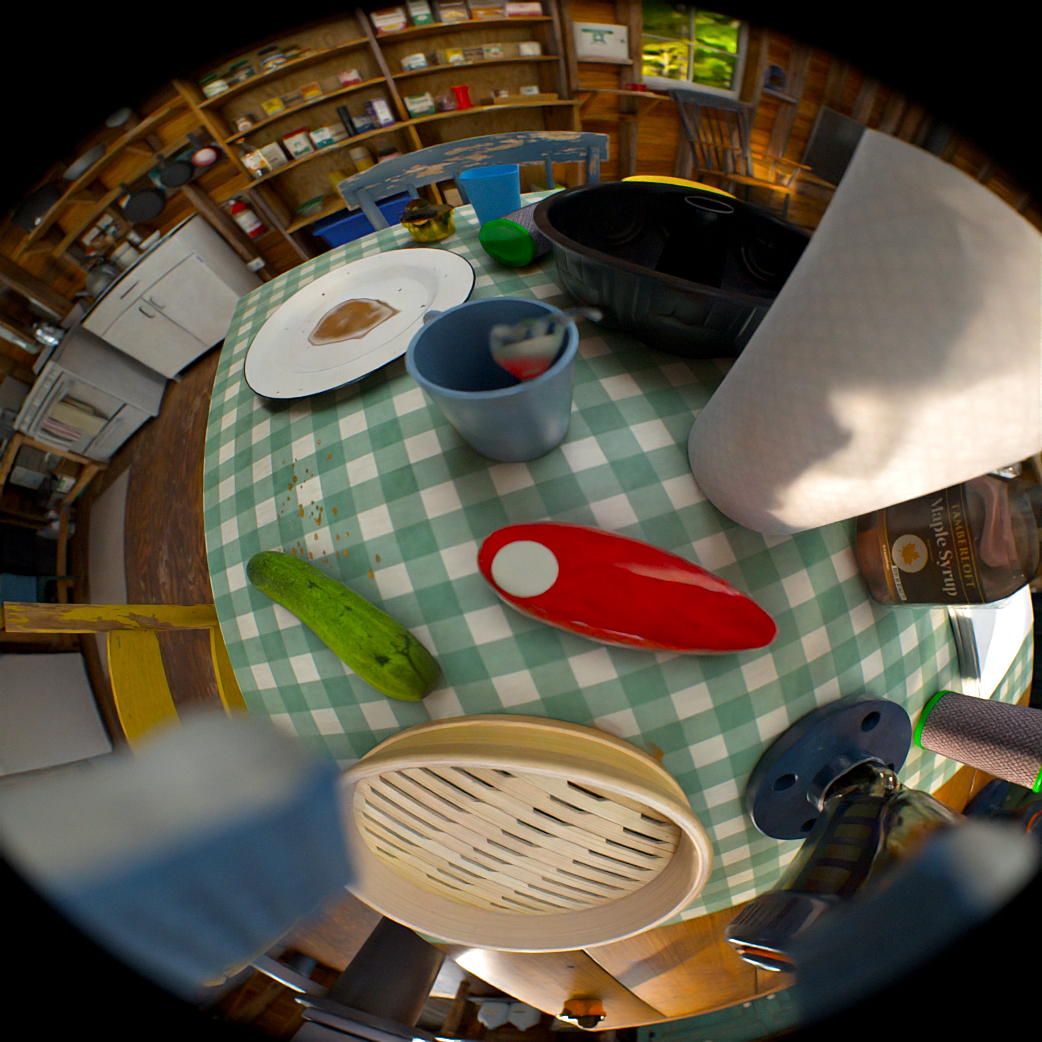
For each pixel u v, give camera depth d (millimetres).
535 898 151
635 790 128
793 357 92
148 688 171
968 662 145
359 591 228
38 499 1078
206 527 257
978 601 87
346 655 174
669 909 103
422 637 217
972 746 81
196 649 1041
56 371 559
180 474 1227
